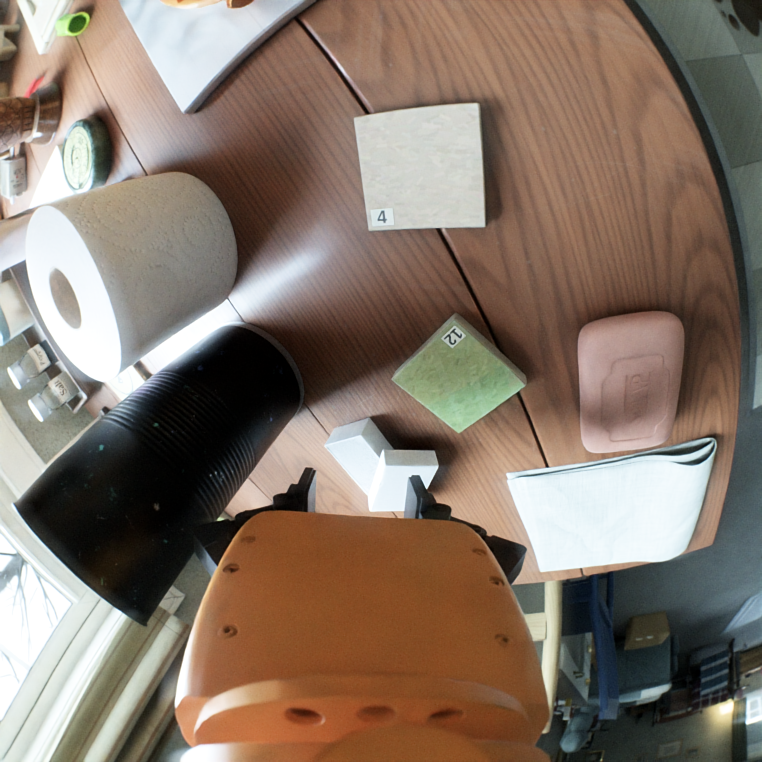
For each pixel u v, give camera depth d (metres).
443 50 0.119
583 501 0.243
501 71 0.118
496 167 0.147
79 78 0.154
